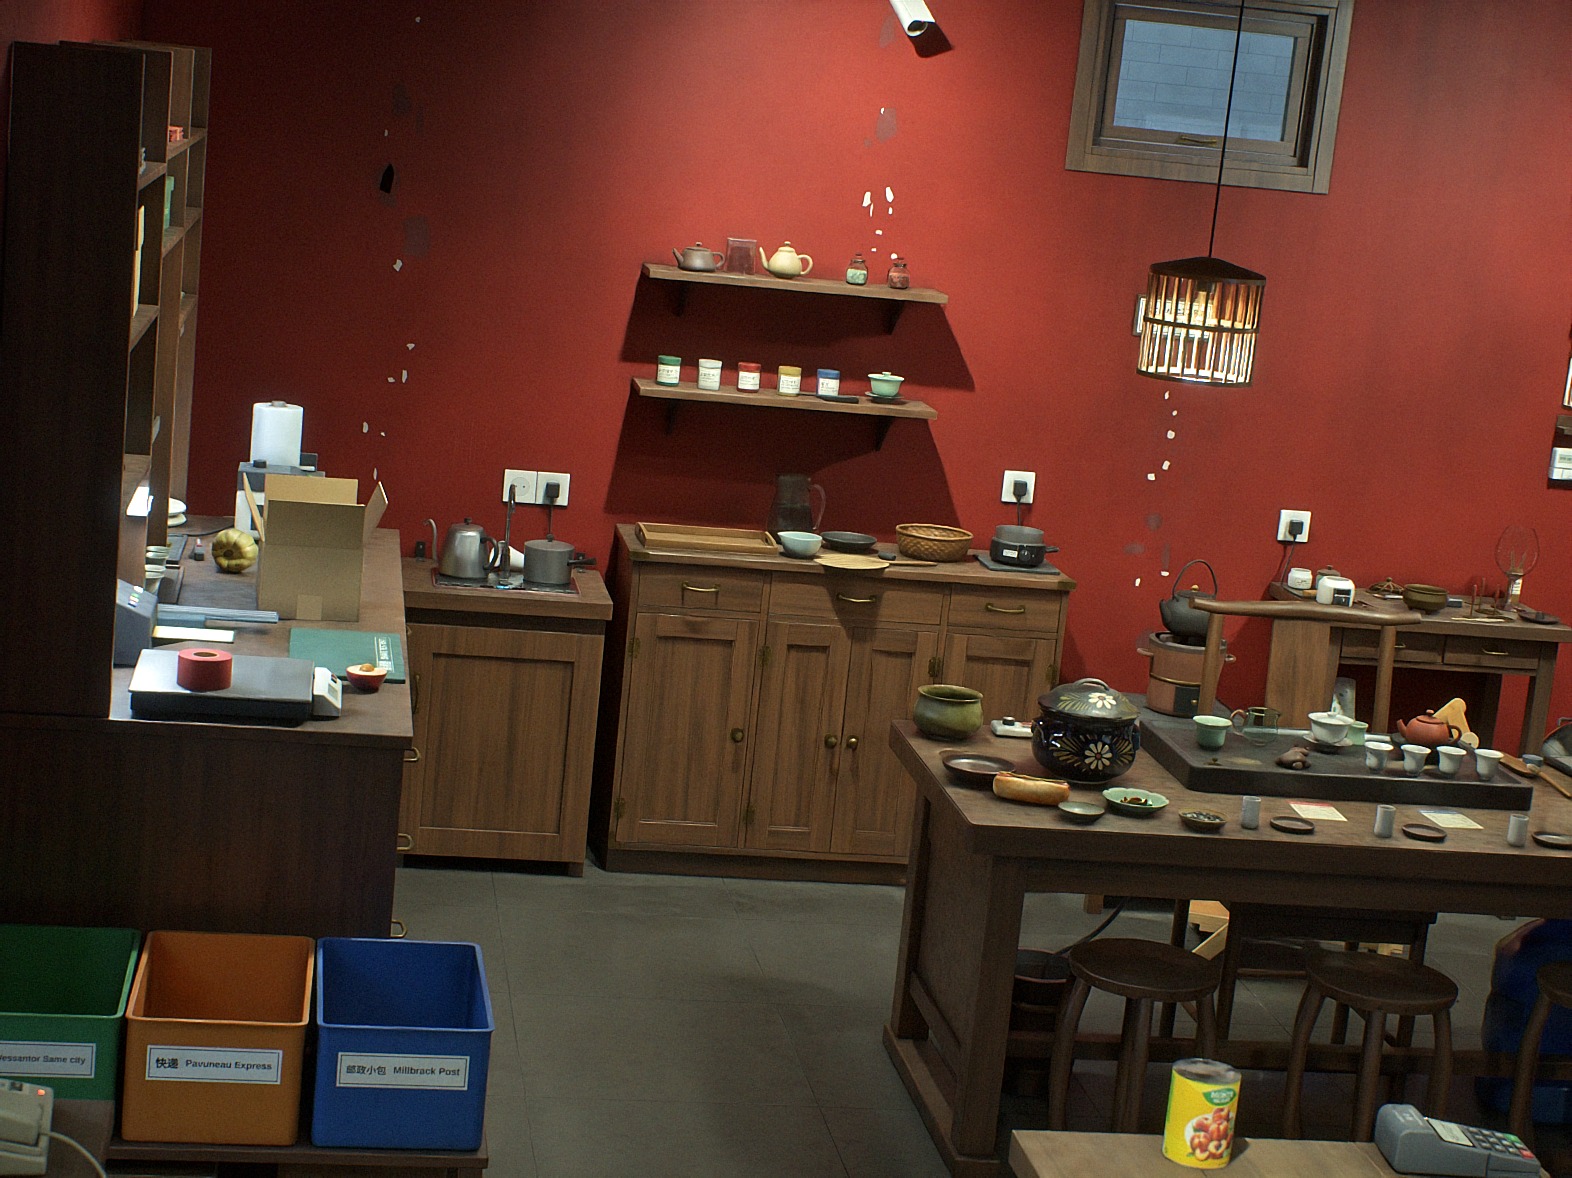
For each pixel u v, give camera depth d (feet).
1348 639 23.231
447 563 22.203
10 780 14.567
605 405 23.091
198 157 20.154
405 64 22.265
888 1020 19.773
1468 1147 10.007
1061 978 18.947
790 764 22.693
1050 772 17.899
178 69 17.975
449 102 22.381
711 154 22.805
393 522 23.007
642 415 23.158
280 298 22.485
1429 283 24.030
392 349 22.713
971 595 22.621
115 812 14.691
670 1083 18.117
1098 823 16.743
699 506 23.396
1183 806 17.371
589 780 22.252
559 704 22.110
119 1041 13.441
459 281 22.687
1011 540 22.977
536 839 22.283
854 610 22.487
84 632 14.461
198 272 20.322
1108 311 23.621
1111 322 23.645
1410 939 18.799
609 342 22.988
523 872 22.436
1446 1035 16.998
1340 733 18.696
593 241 22.796
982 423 23.645
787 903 22.324
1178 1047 17.993
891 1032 19.102
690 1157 16.925
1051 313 23.544
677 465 23.293
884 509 23.661
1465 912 17.271
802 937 21.480
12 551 14.316
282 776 14.796
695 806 22.636
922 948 18.772
